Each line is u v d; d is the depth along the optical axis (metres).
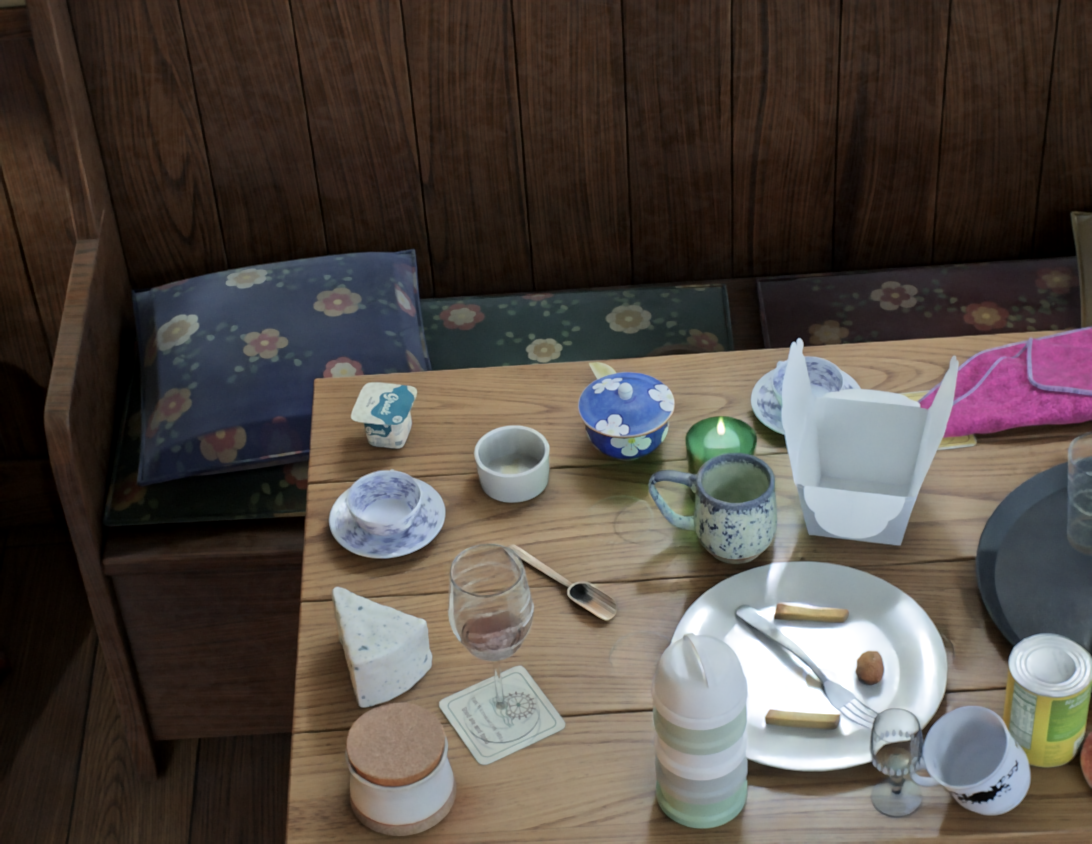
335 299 2.972
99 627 2.952
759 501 2.308
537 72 2.969
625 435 2.438
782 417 2.281
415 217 3.119
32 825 3.115
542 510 2.452
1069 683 2.100
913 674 2.240
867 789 2.151
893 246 3.177
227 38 2.921
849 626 2.296
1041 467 2.455
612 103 3.005
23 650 3.355
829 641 2.283
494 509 2.458
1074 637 2.268
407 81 2.973
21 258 3.204
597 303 3.096
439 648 2.315
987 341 2.612
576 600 2.345
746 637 2.293
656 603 2.343
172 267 3.164
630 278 3.201
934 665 2.240
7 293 3.245
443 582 2.382
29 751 3.212
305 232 3.131
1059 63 2.984
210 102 2.985
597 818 2.145
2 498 3.495
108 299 3.023
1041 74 2.994
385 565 2.406
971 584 2.336
